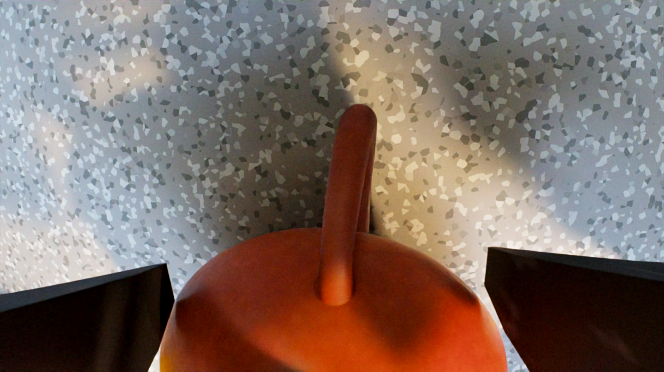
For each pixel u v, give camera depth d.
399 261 0.087
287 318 0.077
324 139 0.126
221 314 0.082
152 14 0.118
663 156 0.113
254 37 0.117
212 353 0.079
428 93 0.117
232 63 0.121
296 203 0.136
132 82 0.127
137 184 0.141
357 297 0.079
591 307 0.059
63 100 0.133
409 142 0.123
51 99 0.133
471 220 0.130
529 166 0.121
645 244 0.125
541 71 0.110
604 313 0.056
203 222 0.144
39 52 0.127
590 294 0.059
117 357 0.069
